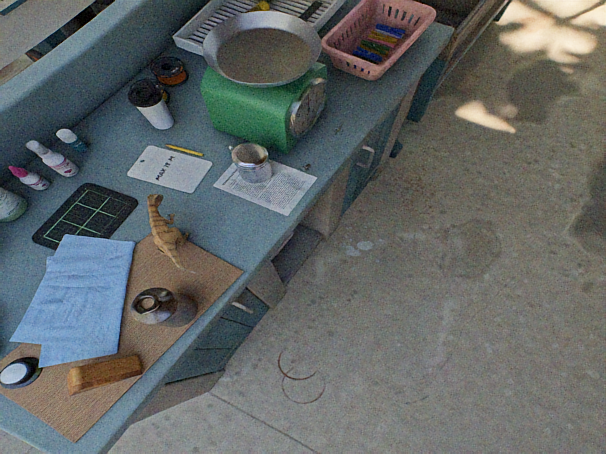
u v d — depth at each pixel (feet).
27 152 2.881
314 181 2.883
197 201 2.827
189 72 3.296
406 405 4.753
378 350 4.994
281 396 4.800
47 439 2.265
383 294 5.271
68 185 2.886
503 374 4.881
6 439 4.708
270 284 3.984
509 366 4.916
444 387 4.826
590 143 6.170
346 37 3.273
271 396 4.802
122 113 3.137
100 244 2.691
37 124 2.817
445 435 4.634
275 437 4.636
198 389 4.132
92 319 2.486
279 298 5.057
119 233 2.735
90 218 2.773
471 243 5.547
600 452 4.606
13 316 2.522
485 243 5.546
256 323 4.798
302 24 2.474
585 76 6.670
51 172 2.930
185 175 2.902
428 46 3.380
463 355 4.967
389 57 3.319
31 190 2.872
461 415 4.711
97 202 2.821
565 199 5.802
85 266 2.635
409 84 3.274
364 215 5.734
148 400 2.424
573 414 4.726
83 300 2.533
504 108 6.454
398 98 3.242
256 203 2.816
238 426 4.684
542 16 7.190
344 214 5.743
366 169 4.769
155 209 2.493
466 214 5.724
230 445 4.612
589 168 5.999
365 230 5.640
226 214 2.785
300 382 4.858
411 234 5.609
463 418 4.699
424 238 5.583
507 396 4.788
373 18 3.423
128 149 3.005
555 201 5.791
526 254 5.478
